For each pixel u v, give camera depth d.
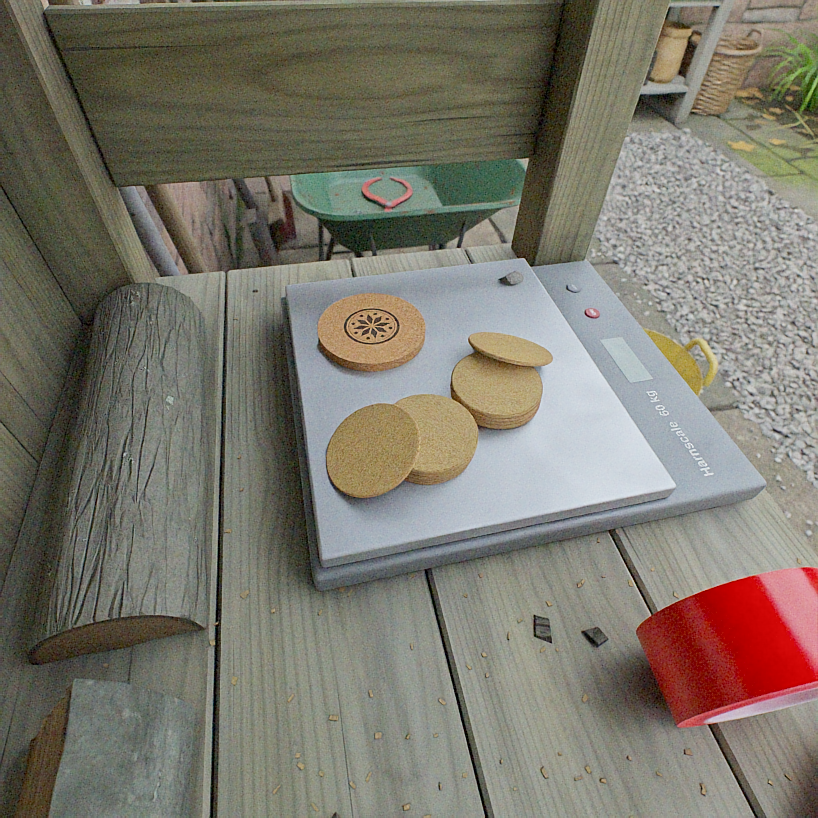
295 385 0.458
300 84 0.466
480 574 0.376
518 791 0.293
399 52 0.463
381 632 0.349
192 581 0.341
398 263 0.637
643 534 0.402
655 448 0.421
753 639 0.252
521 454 0.394
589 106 0.485
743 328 1.927
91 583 0.313
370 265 0.633
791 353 1.852
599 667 0.337
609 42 0.447
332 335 0.463
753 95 3.618
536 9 0.461
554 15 0.467
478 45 0.472
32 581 0.366
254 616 0.354
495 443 0.400
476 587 0.371
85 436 0.394
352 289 0.526
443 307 0.510
